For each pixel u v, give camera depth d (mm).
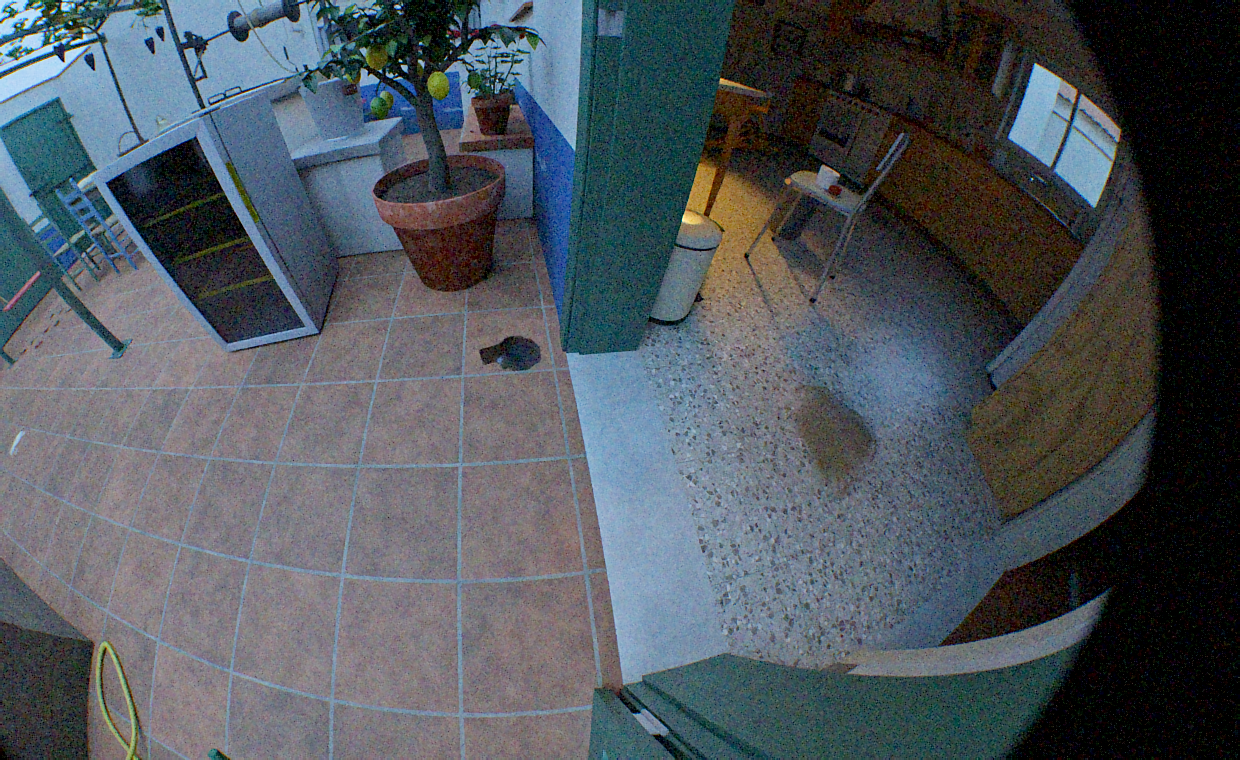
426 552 700
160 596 540
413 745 406
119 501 706
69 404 976
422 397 1001
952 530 484
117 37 1582
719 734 220
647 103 510
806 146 2833
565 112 746
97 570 530
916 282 1309
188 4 1691
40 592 386
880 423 790
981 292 1228
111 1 1130
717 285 1299
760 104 2968
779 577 574
